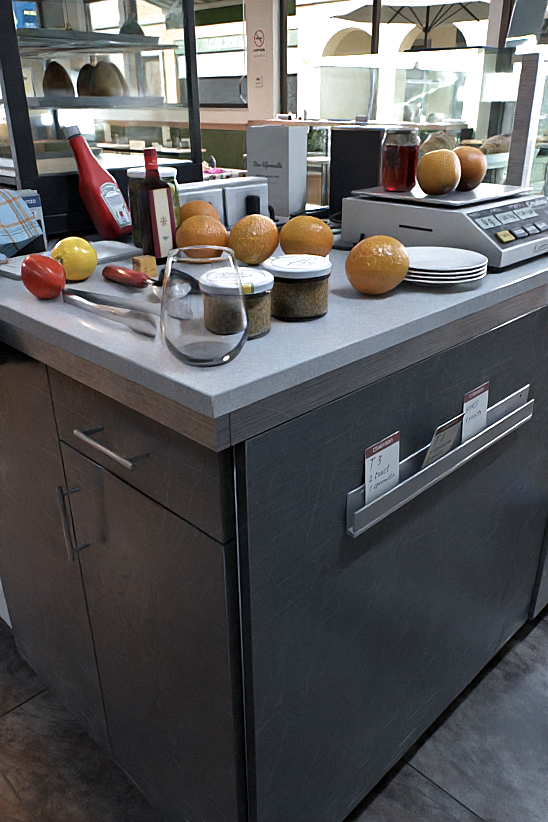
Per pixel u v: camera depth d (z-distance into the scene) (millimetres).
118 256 1111
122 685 1100
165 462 767
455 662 1335
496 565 1335
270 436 704
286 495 756
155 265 1008
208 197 1289
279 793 964
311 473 778
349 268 889
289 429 723
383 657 1079
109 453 787
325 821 1112
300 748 968
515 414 1126
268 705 867
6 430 1110
